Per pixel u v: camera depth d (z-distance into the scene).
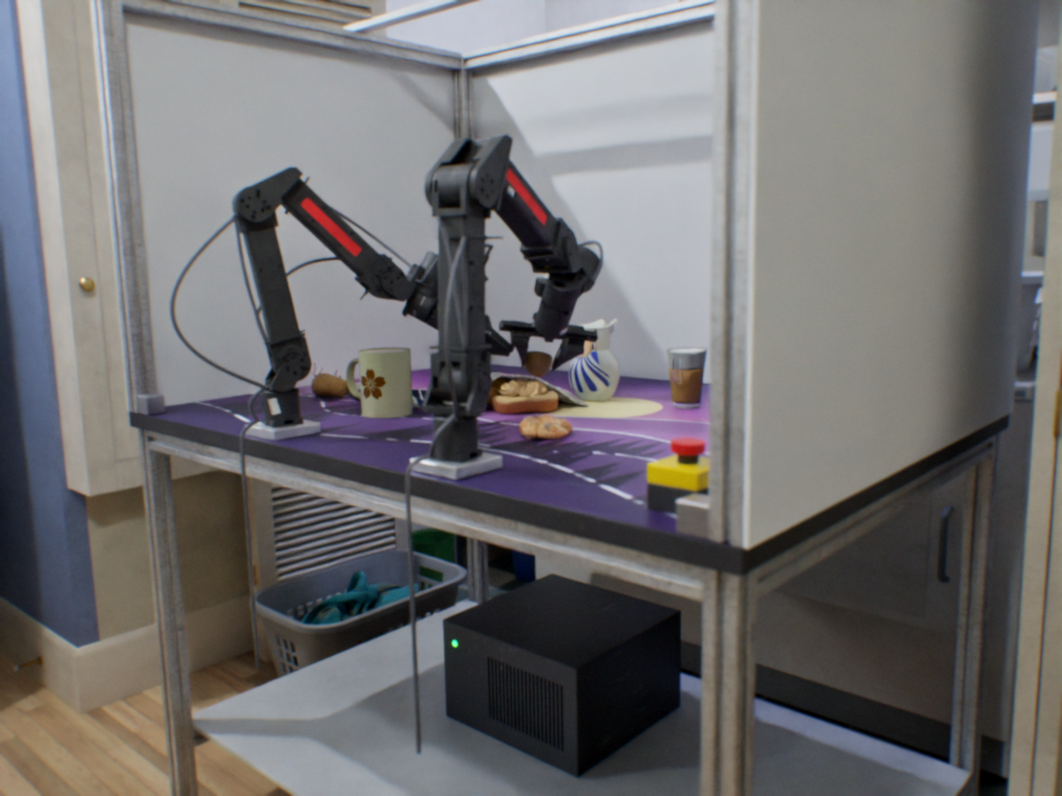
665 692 1.888
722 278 0.874
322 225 1.492
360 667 2.158
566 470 1.236
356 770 1.725
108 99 1.683
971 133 1.289
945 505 1.967
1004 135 1.408
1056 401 1.187
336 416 1.696
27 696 2.540
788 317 0.914
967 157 1.285
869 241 1.051
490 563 3.553
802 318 0.938
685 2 1.877
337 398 1.912
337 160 2.115
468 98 2.360
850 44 0.964
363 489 1.326
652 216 2.047
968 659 1.664
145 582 2.548
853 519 1.133
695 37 1.916
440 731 1.860
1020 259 1.542
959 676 1.670
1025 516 1.902
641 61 2.013
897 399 1.165
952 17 1.189
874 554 2.086
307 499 2.750
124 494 2.481
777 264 0.886
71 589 2.398
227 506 2.717
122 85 1.696
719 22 0.841
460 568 2.717
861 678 2.183
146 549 2.541
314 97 2.053
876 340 1.094
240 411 1.774
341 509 2.834
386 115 2.209
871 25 1.000
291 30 1.950
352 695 2.020
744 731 0.968
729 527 0.916
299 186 1.469
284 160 2.011
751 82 0.829
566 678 1.667
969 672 1.666
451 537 3.249
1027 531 1.234
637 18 1.959
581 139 2.152
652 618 1.867
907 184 1.123
